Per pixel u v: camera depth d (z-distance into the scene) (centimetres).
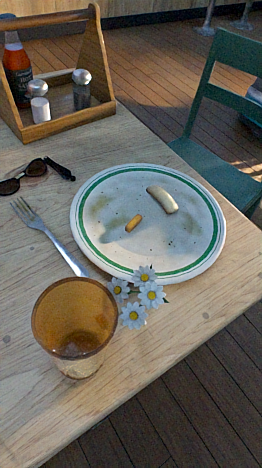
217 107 226.7
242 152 193.3
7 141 60.3
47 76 78.8
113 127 67.0
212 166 107.9
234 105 102.4
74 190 53.6
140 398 99.6
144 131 67.2
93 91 71.9
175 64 268.0
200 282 44.3
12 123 59.6
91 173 56.8
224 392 103.3
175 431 94.7
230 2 369.6
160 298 27.8
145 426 94.8
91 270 43.8
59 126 62.4
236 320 120.5
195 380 104.8
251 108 99.1
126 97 222.5
